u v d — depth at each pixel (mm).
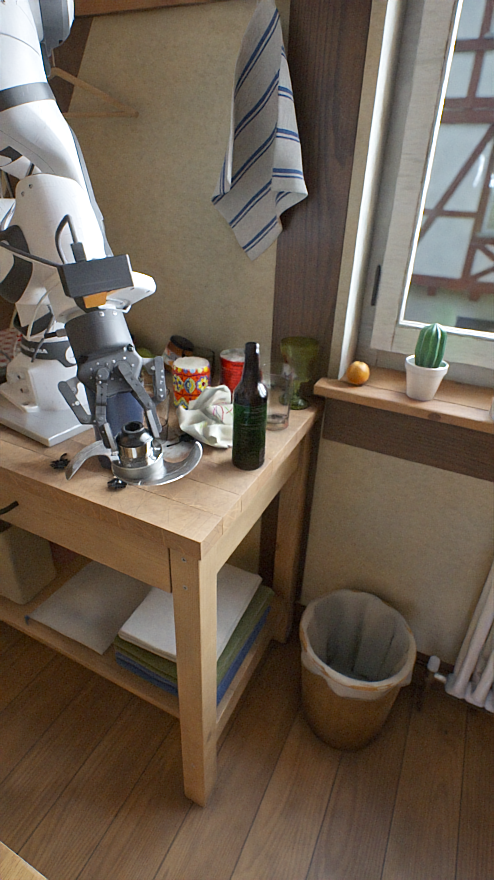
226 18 862
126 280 475
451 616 1195
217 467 816
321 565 1320
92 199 685
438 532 1112
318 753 1169
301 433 978
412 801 1086
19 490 846
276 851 996
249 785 1102
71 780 1098
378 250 1038
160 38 927
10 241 571
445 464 1032
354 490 1167
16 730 1191
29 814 1037
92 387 582
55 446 858
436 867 983
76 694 1278
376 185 959
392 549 1190
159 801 1067
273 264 1018
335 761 1155
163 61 943
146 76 970
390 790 1104
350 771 1136
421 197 928
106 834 1011
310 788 1101
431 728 1234
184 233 1081
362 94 819
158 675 1070
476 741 1209
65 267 446
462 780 1128
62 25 664
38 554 1300
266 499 972
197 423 912
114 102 969
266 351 1114
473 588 1133
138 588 1357
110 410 730
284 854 992
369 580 1265
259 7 794
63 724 1208
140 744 1172
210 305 1130
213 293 1112
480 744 1203
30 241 567
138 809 1053
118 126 1043
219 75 908
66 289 461
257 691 1305
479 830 1042
